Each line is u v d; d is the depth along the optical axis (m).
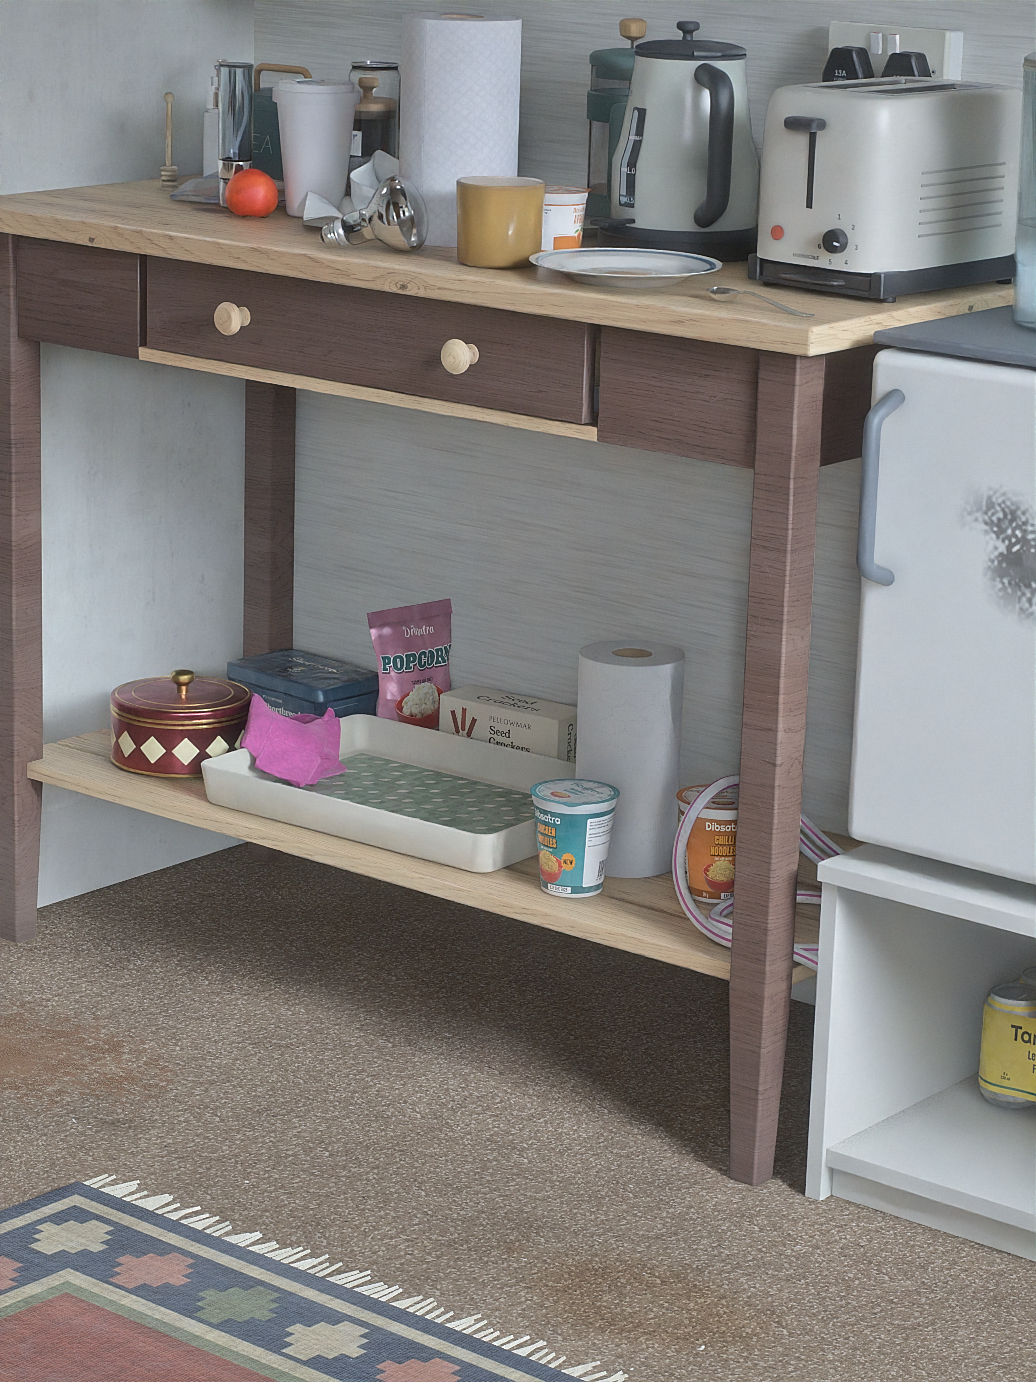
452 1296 3.173
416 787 3.946
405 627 4.098
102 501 4.178
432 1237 3.298
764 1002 3.378
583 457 4.031
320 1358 3.031
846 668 3.853
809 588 3.299
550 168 3.984
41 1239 3.254
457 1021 3.860
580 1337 3.099
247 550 4.298
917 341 3.165
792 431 3.232
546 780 3.939
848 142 3.286
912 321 3.302
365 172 3.691
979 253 3.410
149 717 3.953
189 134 4.177
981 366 3.130
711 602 3.954
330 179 3.779
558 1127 3.571
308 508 4.320
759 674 3.308
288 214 3.823
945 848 3.244
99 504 4.175
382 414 4.214
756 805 3.339
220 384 4.300
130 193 3.960
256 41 4.231
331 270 3.525
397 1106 3.613
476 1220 3.339
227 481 4.343
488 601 4.163
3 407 3.901
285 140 3.775
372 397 3.562
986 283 3.470
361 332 3.550
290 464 4.274
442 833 3.676
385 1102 3.623
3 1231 3.269
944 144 3.331
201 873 4.338
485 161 3.595
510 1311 3.146
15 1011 3.850
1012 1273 3.257
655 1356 3.067
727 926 3.458
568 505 4.059
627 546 4.015
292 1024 3.836
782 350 3.196
